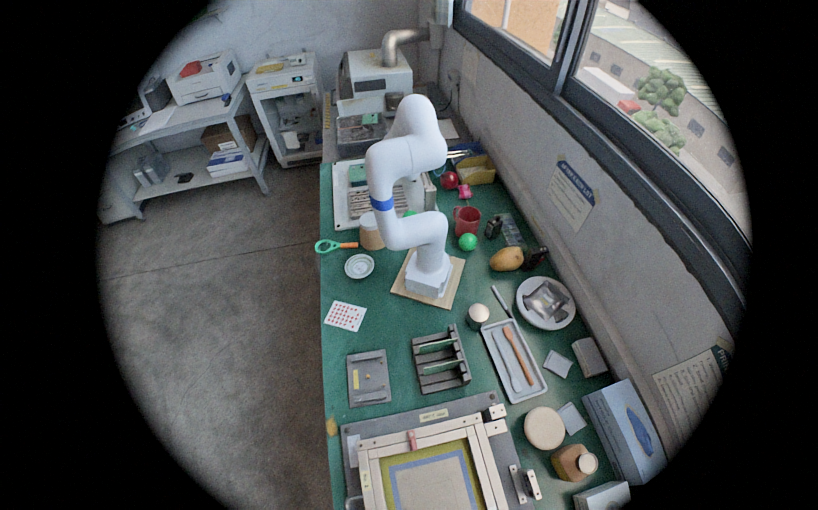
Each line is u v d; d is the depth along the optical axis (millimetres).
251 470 1158
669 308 554
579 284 812
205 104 1797
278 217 2140
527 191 1050
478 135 1350
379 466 565
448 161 1323
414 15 2097
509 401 708
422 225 689
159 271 1826
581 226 805
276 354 1510
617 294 707
